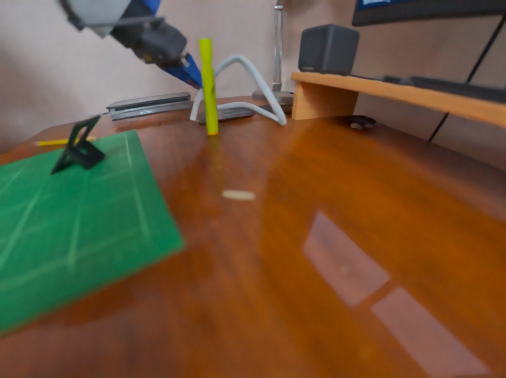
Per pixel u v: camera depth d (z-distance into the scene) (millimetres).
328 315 73
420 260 92
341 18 387
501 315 63
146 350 60
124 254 94
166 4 380
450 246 99
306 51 248
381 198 142
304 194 147
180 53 188
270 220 123
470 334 59
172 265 94
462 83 122
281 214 128
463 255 92
